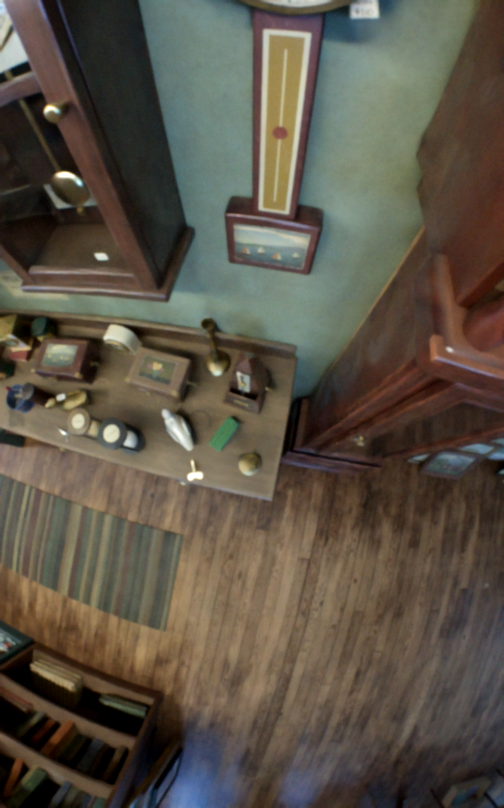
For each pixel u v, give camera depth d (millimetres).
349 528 1538
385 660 1314
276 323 757
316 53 154
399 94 190
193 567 1503
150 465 838
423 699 1205
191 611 1437
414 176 286
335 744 1153
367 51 155
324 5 103
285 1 108
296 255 439
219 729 1217
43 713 857
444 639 1318
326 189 351
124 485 1621
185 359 825
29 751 565
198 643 1385
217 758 1144
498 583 1384
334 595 1443
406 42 132
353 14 108
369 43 146
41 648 1300
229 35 164
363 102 214
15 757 542
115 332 831
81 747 769
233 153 321
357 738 1156
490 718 1074
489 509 1518
